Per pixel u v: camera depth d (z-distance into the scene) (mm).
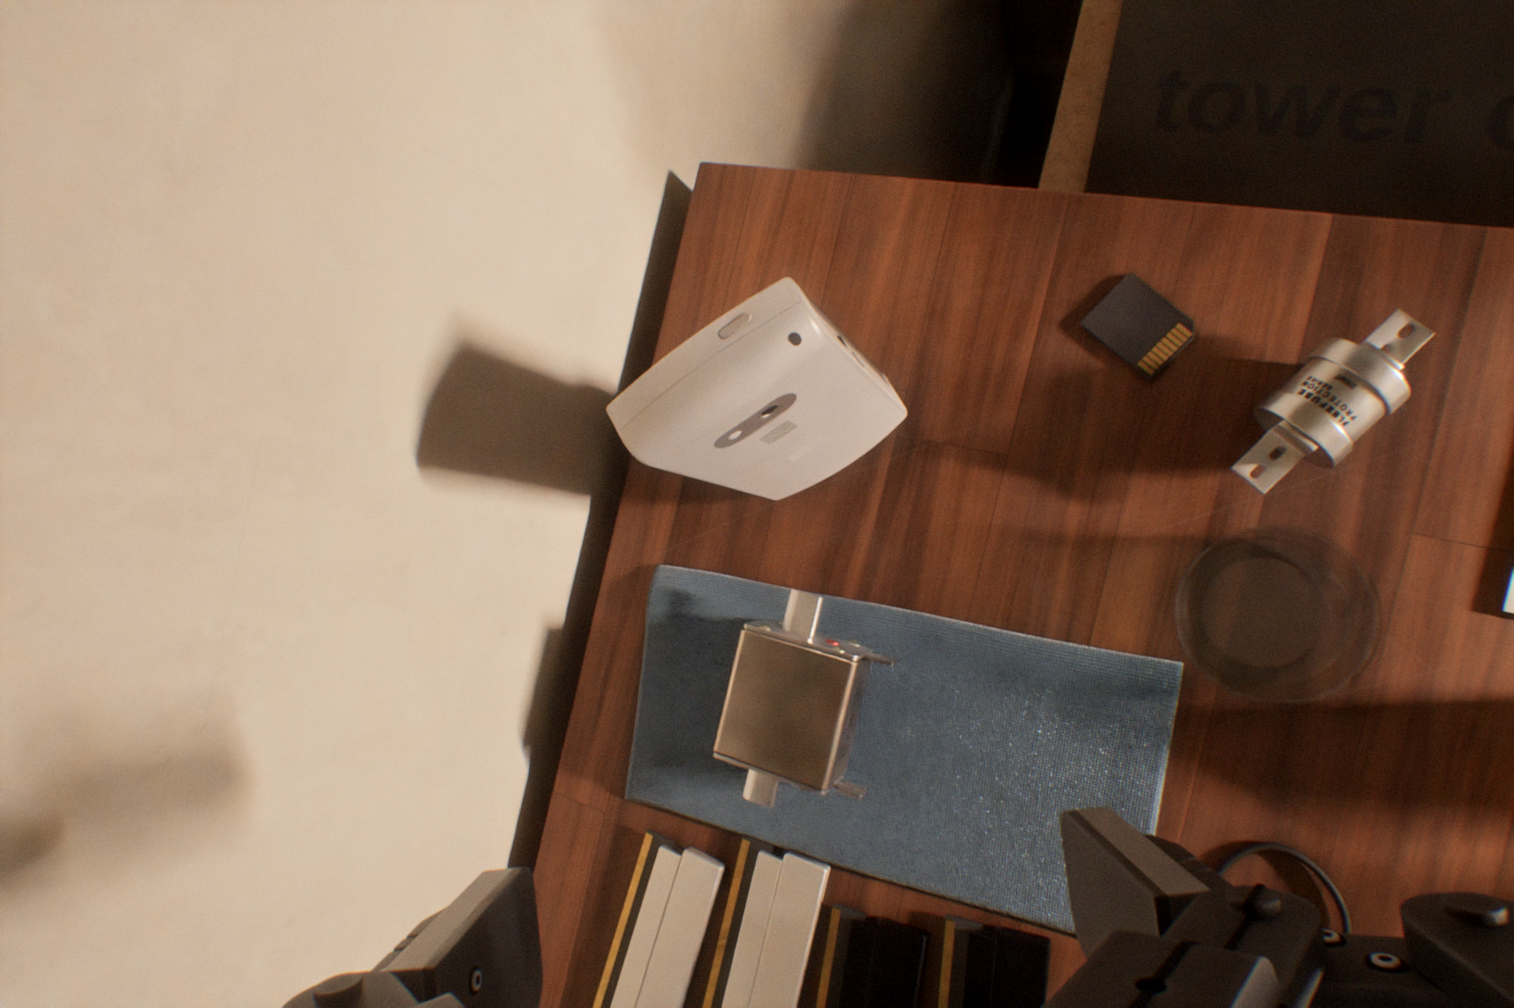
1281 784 280
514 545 338
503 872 135
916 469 328
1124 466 303
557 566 369
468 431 300
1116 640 300
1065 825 133
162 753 221
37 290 174
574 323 342
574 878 368
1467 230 273
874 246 340
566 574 377
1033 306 317
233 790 244
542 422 337
